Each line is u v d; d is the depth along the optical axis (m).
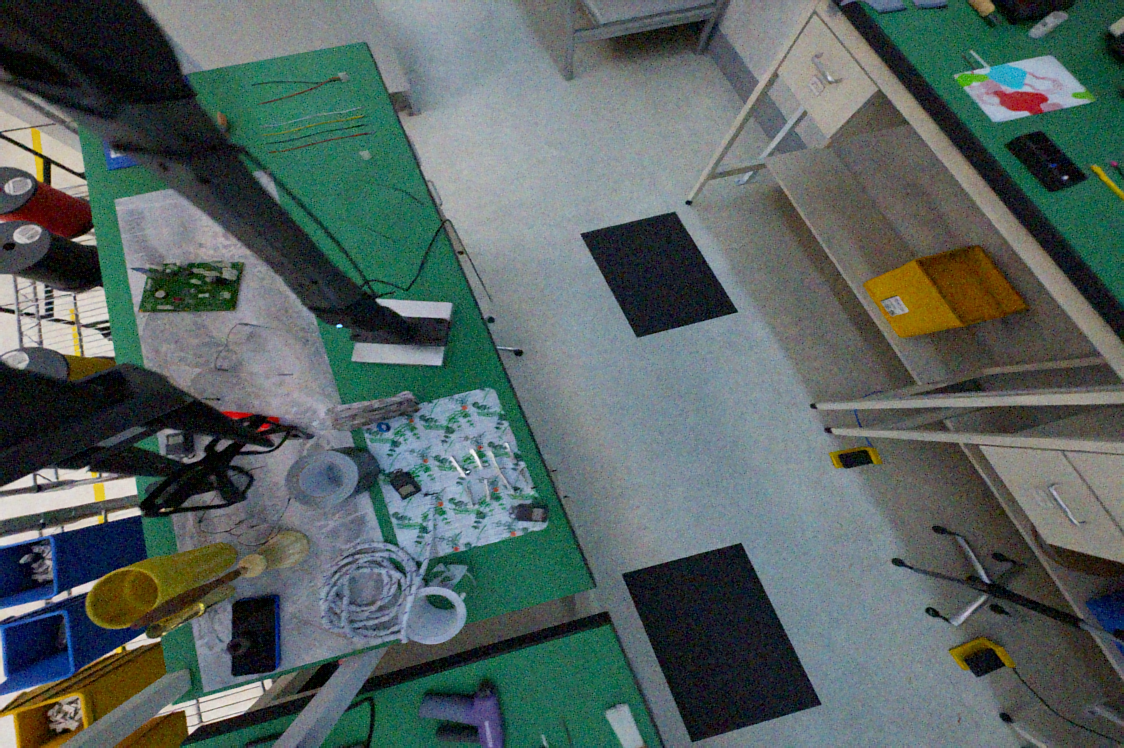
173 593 0.342
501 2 1.656
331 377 0.477
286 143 0.566
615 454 1.182
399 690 0.396
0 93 1.091
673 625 1.057
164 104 0.156
